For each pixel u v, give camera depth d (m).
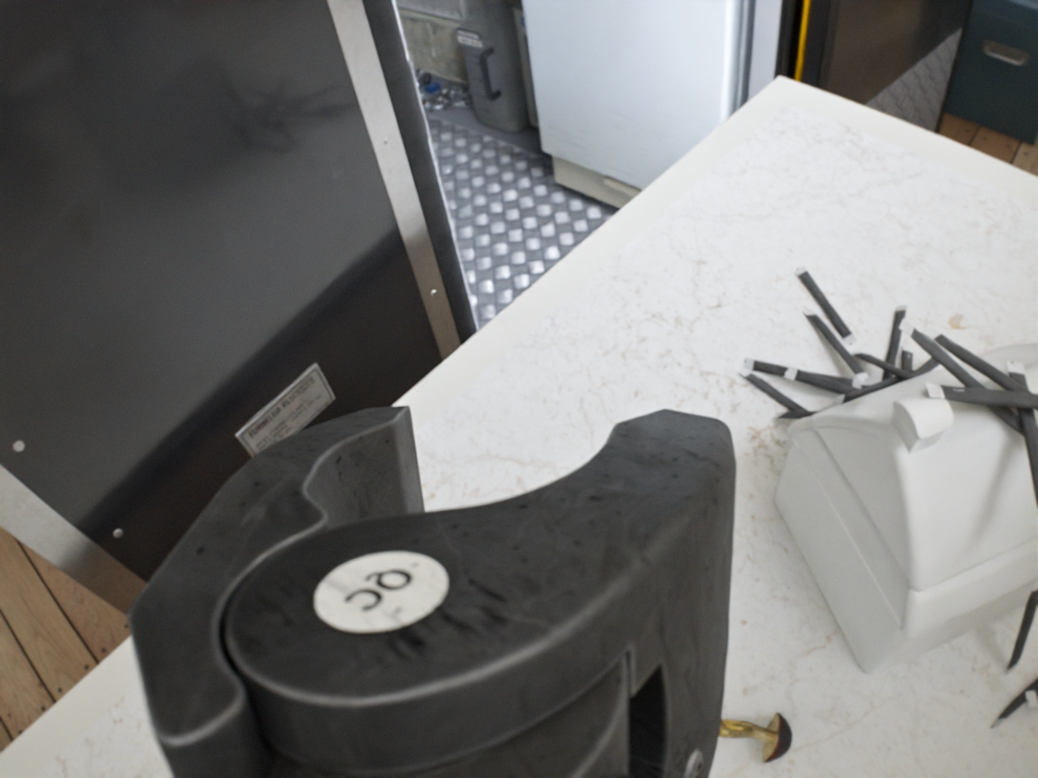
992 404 0.370
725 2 1.306
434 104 2.531
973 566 0.405
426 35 2.576
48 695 1.376
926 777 0.452
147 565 0.691
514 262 1.971
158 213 0.540
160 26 0.471
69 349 0.530
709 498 0.117
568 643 0.087
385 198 0.722
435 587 0.096
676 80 1.517
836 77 1.363
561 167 2.040
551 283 0.802
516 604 0.092
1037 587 0.429
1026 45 1.815
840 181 0.843
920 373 0.627
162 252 0.558
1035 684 0.465
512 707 0.084
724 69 1.417
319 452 0.144
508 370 0.735
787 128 0.920
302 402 0.762
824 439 0.478
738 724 0.483
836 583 0.516
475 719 0.082
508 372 0.733
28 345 0.501
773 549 0.580
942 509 0.391
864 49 1.382
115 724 0.558
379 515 0.165
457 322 0.912
